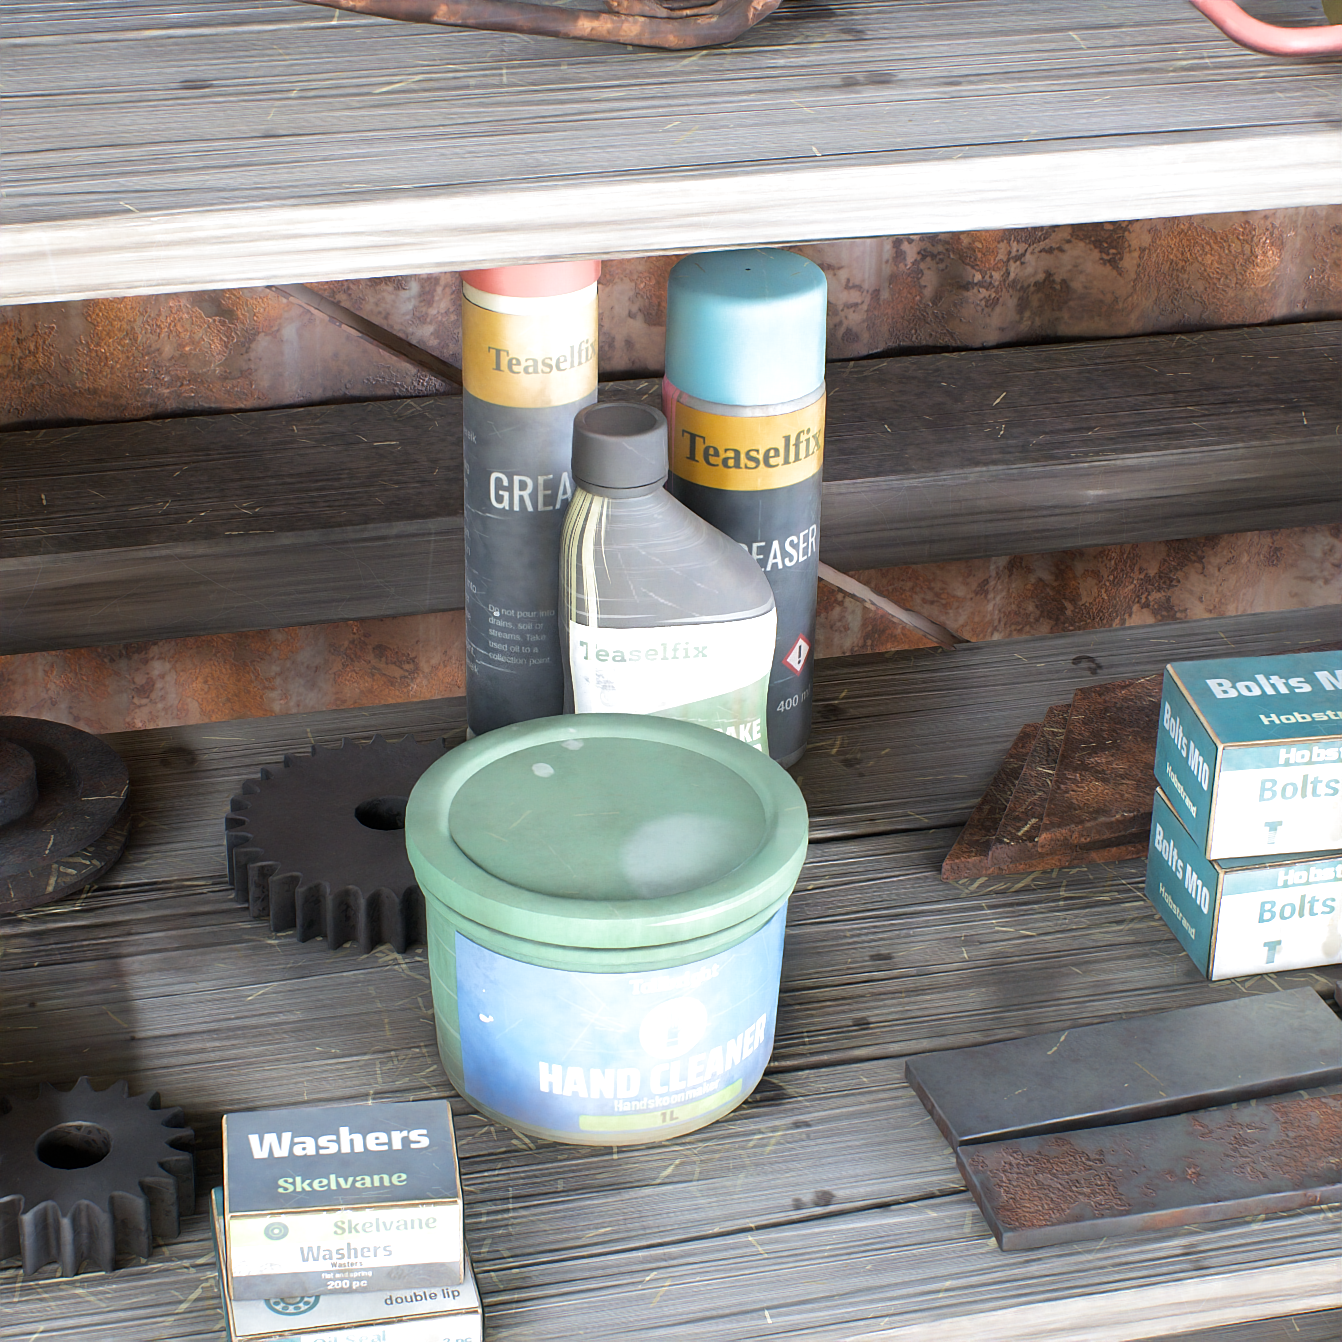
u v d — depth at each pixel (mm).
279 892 1272
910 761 1405
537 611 1353
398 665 1770
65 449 1625
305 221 853
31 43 967
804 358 1307
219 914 1292
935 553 1638
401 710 1435
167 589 1544
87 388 1652
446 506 1577
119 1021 1227
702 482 1326
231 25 982
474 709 1389
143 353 1654
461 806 1172
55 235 838
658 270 1707
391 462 1619
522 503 1329
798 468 1328
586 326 1306
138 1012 1233
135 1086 1192
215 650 1752
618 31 954
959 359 1743
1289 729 1231
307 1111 1094
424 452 1630
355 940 1278
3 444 1629
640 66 955
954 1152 1166
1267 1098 1198
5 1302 1086
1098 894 1317
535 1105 1157
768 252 1331
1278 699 1250
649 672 1283
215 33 979
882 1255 1116
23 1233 1089
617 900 1120
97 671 1731
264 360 1665
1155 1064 1201
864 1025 1234
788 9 1005
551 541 1339
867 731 1427
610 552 1263
